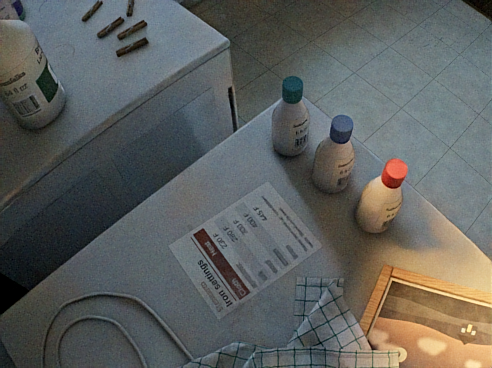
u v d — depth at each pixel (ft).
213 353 1.848
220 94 3.206
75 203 2.847
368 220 2.009
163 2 3.096
